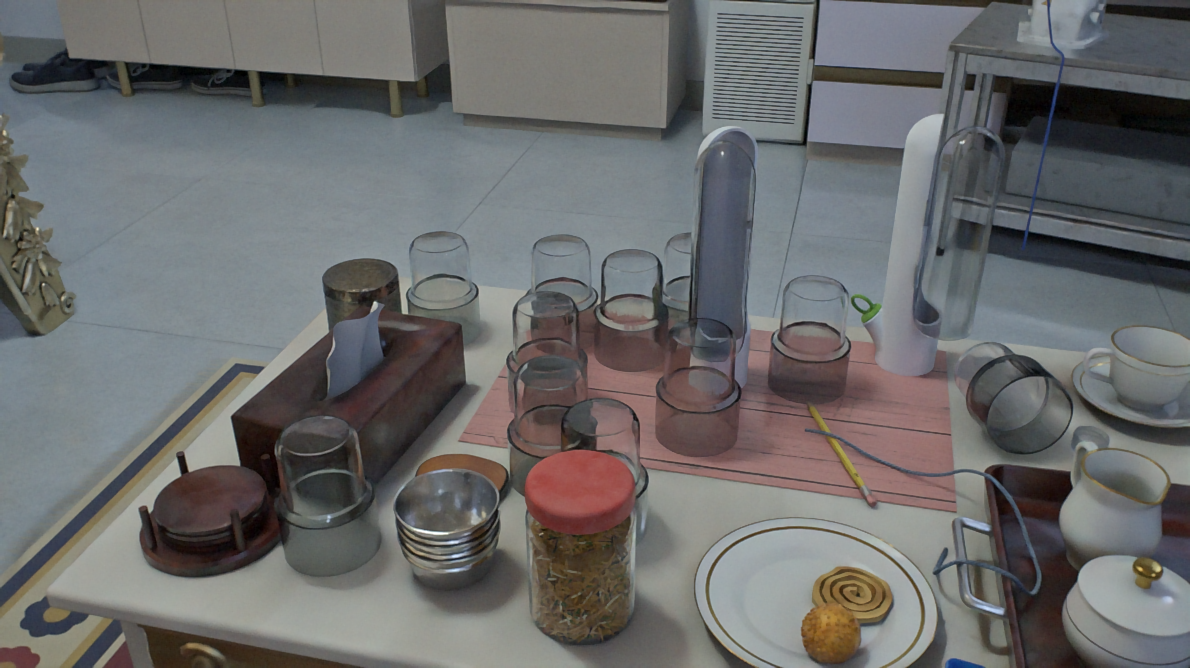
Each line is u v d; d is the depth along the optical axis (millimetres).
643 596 881
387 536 948
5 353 2133
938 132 1049
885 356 1179
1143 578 754
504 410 1119
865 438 1073
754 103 3122
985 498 954
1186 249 2235
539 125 3277
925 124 1060
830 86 2904
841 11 2804
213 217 2722
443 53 3441
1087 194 2359
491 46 3162
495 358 1214
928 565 912
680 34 3210
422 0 3231
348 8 3186
